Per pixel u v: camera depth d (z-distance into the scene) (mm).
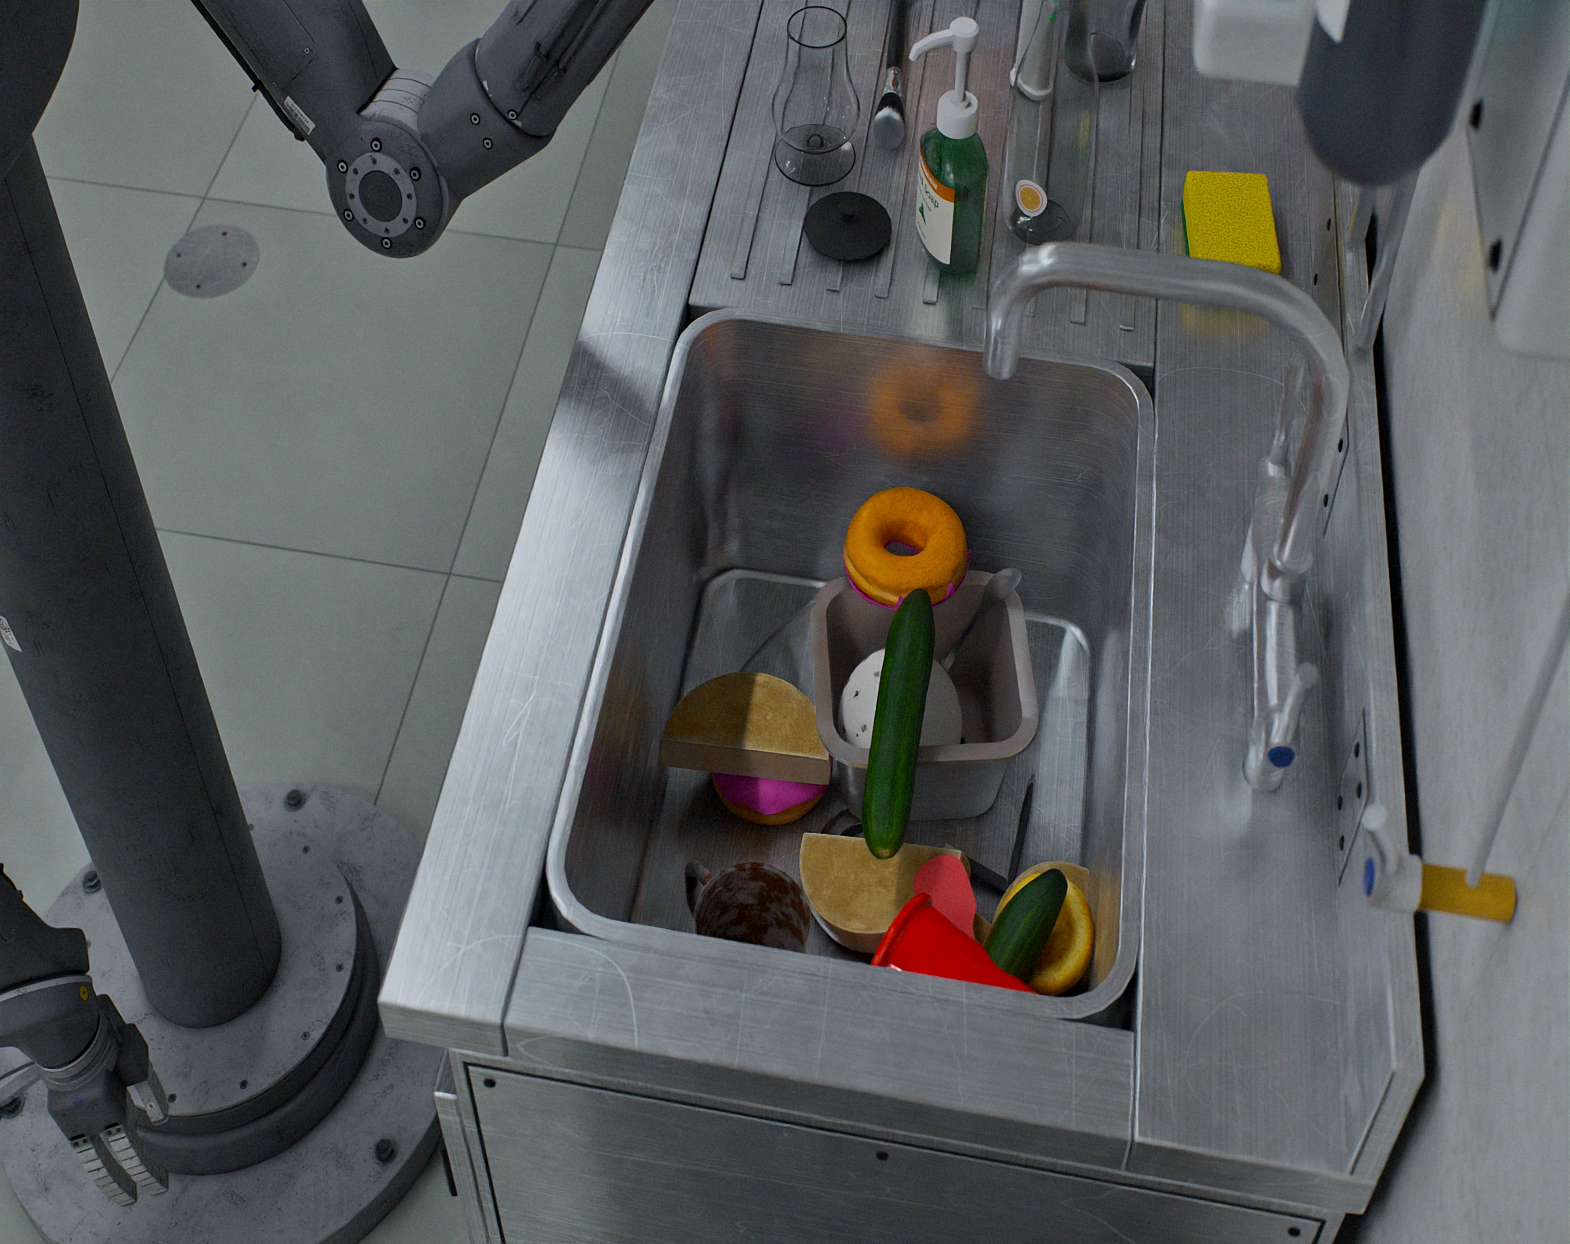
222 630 2401
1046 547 1525
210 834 1747
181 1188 1903
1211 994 1079
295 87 1369
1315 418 1069
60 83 3093
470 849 1136
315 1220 1883
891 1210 1127
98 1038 1549
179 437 2607
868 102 1584
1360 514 1165
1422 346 1170
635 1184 1163
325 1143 1933
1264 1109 1037
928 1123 1054
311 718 2318
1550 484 874
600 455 1334
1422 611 1099
